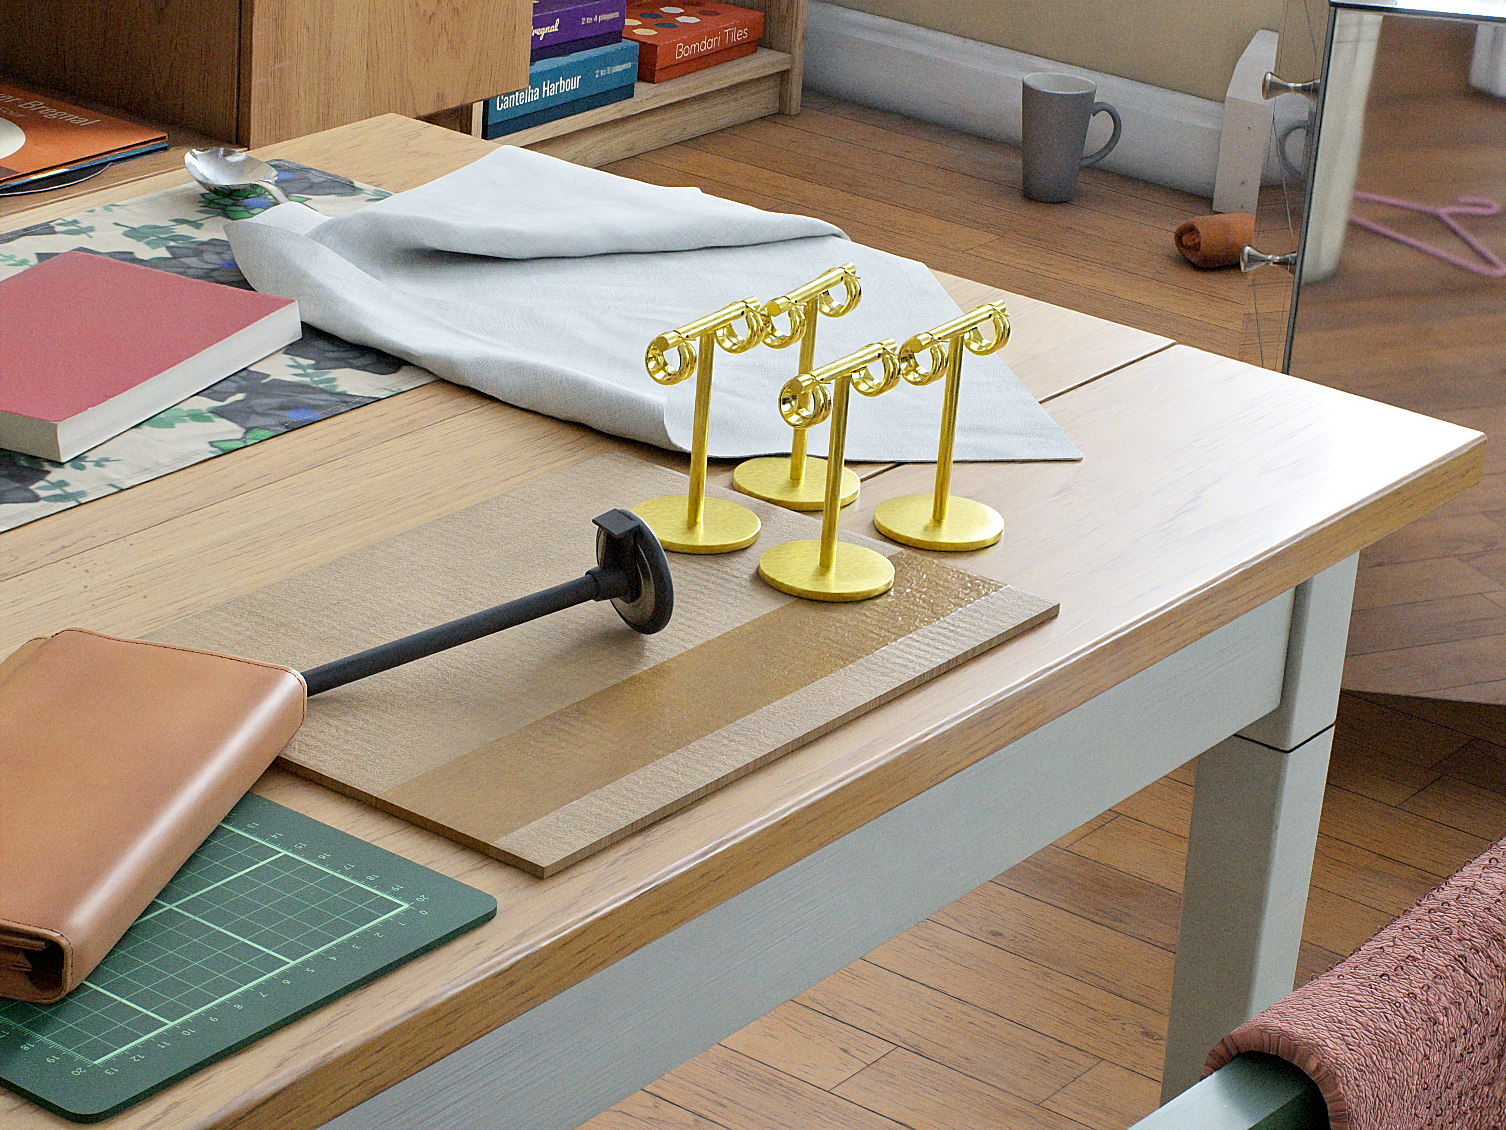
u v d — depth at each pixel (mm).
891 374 1408
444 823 1217
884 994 2678
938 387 1635
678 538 1439
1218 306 4137
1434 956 877
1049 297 4124
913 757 1311
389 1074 1115
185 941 1137
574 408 1559
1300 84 2984
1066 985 2709
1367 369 2892
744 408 1594
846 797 1282
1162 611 1433
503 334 1652
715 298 1722
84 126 3757
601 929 1184
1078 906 2822
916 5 4704
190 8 3768
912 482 1533
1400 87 2810
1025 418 1607
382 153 1895
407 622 1360
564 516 1462
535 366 1581
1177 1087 1732
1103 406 1631
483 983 1140
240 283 1696
